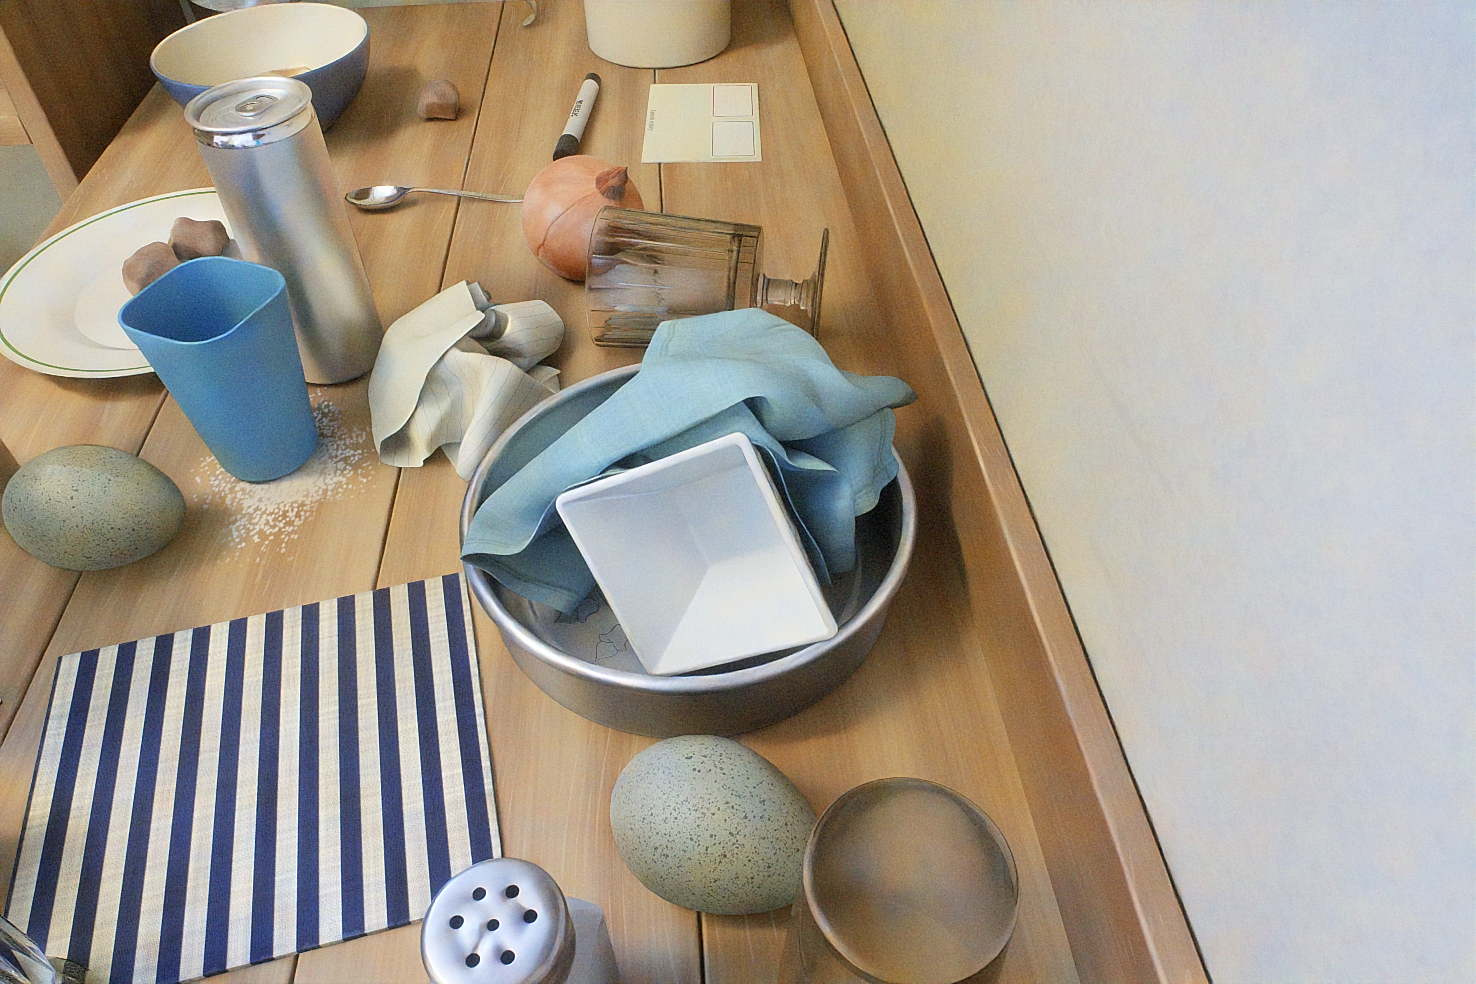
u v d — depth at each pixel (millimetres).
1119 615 339
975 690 436
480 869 284
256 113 487
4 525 509
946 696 434
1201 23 262
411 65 893
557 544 458
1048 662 364
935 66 522
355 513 513
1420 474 194
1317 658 231
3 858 386
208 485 528
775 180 743
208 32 801
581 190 602
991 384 464
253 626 460
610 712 411
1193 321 277
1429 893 198
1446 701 191
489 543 419
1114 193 322
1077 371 362
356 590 478
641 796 345
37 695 438
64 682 439
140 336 455
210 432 498
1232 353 259
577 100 810
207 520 510
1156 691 314
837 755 415
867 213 646
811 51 840
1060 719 355
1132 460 322
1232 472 262
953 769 410
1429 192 187
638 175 751
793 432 417
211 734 421
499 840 388
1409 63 189
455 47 919
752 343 441
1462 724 187
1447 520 188
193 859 383
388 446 543
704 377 410
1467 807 187
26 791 406
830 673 419
